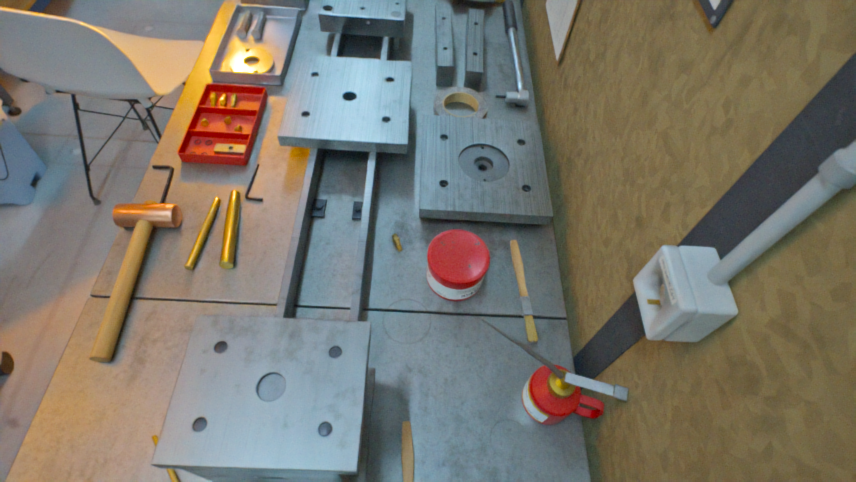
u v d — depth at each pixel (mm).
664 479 537
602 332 721
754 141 423
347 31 1106
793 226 359
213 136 968
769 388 391
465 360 755
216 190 904
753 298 414
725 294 435
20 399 1430
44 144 1970
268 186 917
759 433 399
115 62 1292
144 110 2112
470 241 795
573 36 936
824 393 340
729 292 436
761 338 402
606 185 740
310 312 782
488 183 893
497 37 1228
